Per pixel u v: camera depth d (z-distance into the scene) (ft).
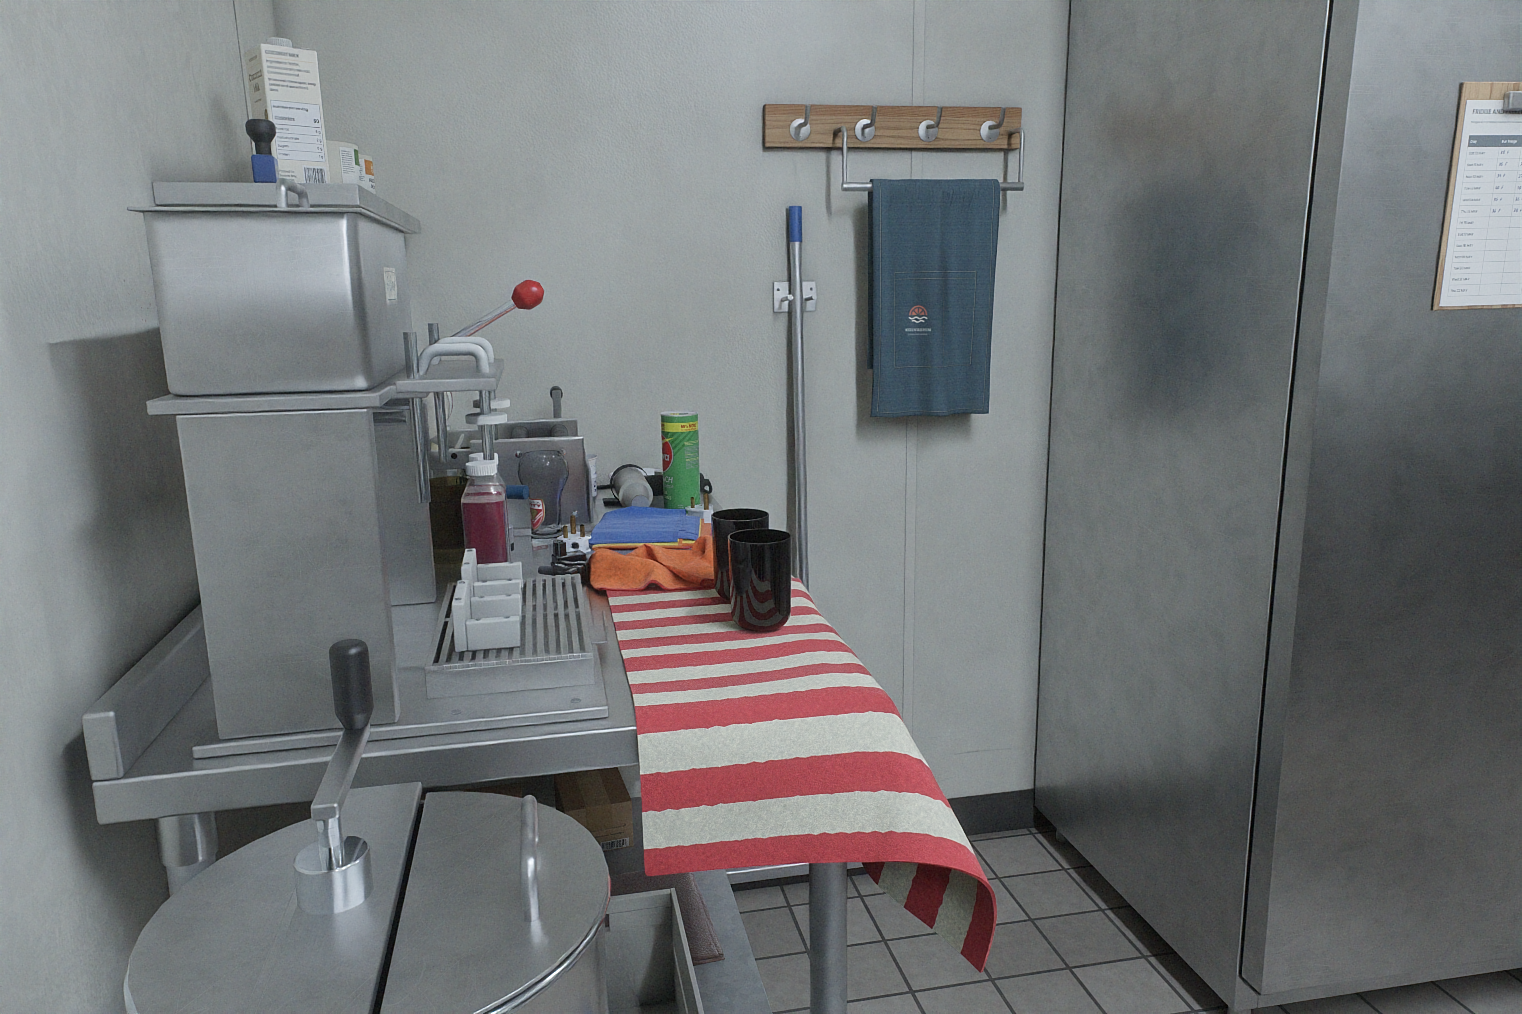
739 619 3.961
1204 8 5.701
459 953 1.988
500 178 6.575
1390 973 5.893
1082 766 7.496
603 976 2.210
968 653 7.937
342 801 2.136
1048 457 7.737
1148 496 6.472
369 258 3.094
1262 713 5.596
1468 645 5.536
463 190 6.546
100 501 3.316
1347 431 5.121
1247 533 5.588
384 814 2.475
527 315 6.776
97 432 3.326
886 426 7.431
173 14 4.344
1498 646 5.577
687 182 6.809
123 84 3.745
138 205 3.802
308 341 2.949
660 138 6.720
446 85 6.406
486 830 2.431
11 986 2.649
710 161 6.812
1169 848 6.490
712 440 7.194
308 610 3.030
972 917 3.290
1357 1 4.689
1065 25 7.104
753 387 7.177
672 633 4.000
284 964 1.938
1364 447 5.160
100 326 3.402
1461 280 5.051
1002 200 7.264
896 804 3.190
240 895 2.201
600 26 6.514
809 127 6.830
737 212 6.913
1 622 2.688
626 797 6.747
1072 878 7.652
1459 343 5.146
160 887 3.624
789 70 6.797
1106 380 6.868
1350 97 4.763
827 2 6.759
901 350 7.049
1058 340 7.464
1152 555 6.468
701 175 6.818
